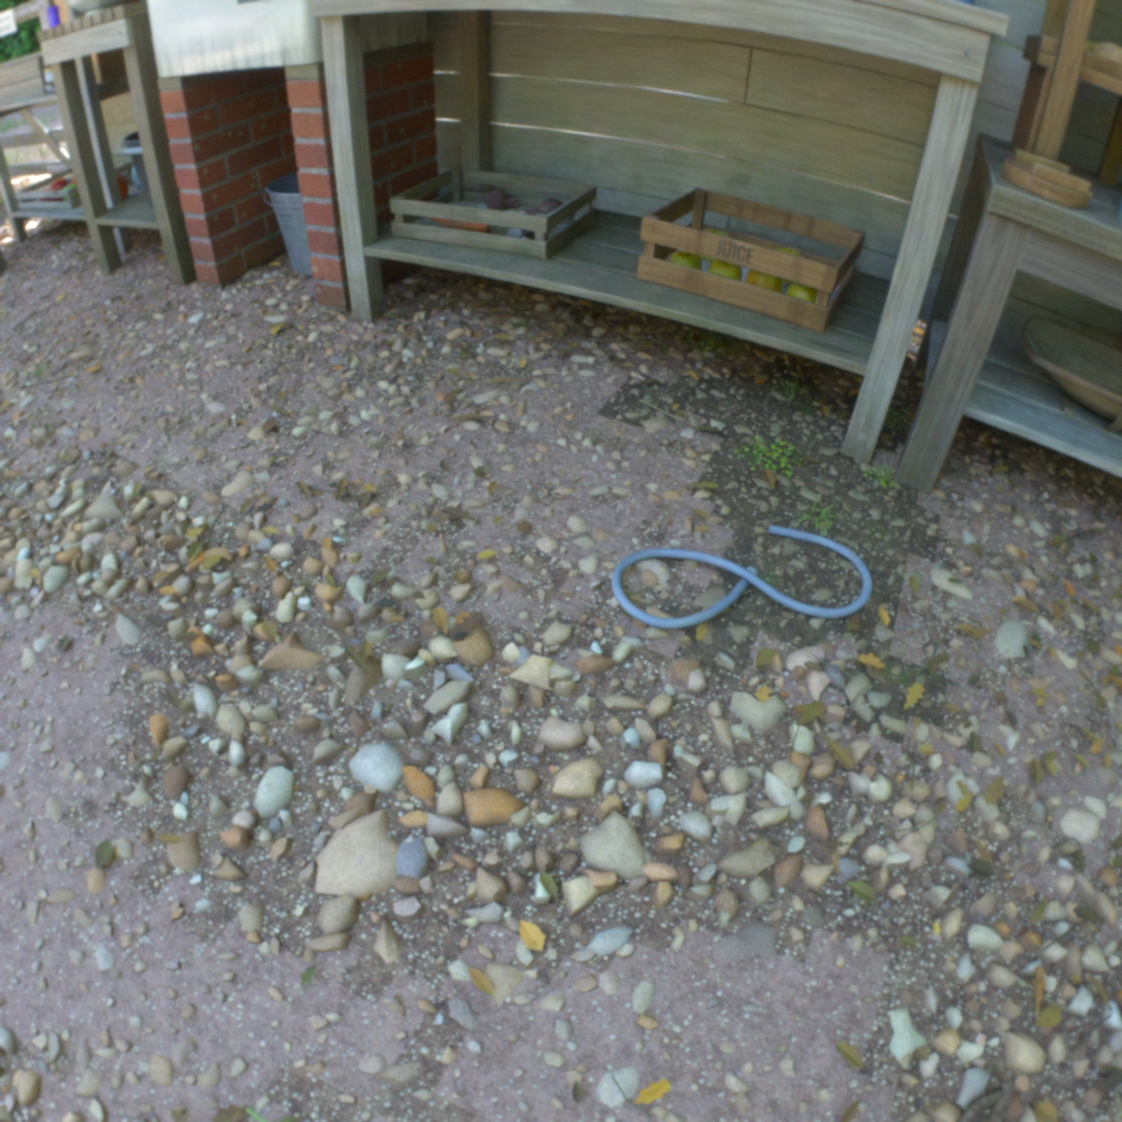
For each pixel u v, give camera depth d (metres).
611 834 0.838
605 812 0.860
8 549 1.160
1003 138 1.279
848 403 1.531
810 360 1.662
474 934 0.761
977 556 1.209
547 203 1.619
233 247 1.882
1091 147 1.183
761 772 0.911
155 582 1.115
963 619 1.098
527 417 1.439
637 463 1.342
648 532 1.207
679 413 1.448
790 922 0.771
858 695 0.988
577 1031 0.678
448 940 0.753
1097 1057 0.614
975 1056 0.631
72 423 1.434
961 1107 0.599
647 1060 0.656
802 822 0.870
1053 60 0.871
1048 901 0.762
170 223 1.791
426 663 1.021
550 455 1.351
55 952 0.677
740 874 0.812
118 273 2.045
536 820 0.858
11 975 0.645
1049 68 0.884
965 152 1.345
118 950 0.693
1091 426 1.235
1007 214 0.909
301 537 1.192
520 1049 0.663
